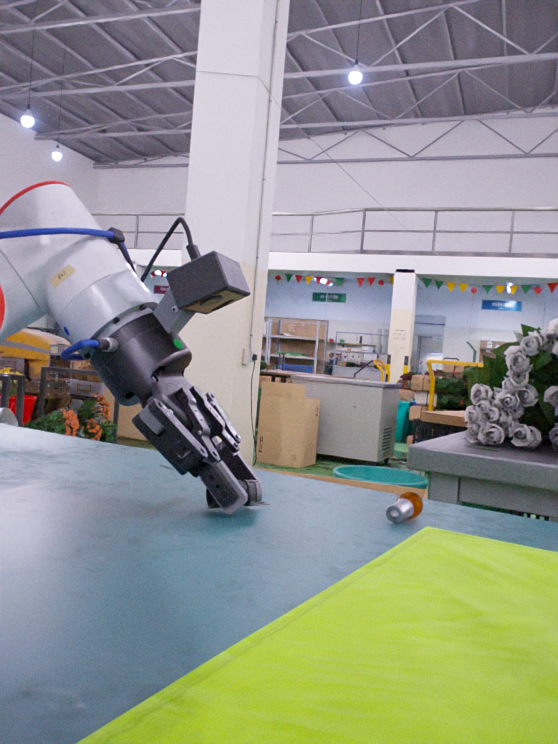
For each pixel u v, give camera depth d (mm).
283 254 13793
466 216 19627
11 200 551
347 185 20885
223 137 4951
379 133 20551
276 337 14301
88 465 696
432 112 19356
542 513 895
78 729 220
